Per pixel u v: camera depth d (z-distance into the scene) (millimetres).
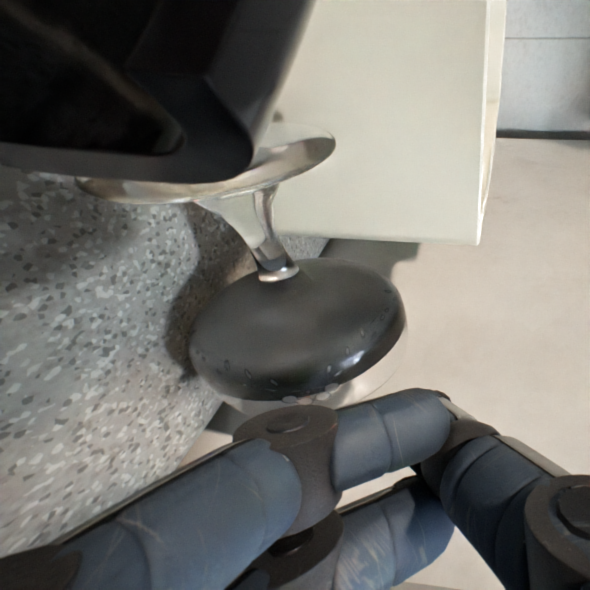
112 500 197
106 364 179
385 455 82
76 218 161
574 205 449
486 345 297
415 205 219
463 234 229
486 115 406
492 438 89
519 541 70
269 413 85
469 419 101
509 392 267
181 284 211
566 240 398
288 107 191
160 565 58
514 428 248
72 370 167
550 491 73
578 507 68
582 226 416
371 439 81
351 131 195
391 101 184
